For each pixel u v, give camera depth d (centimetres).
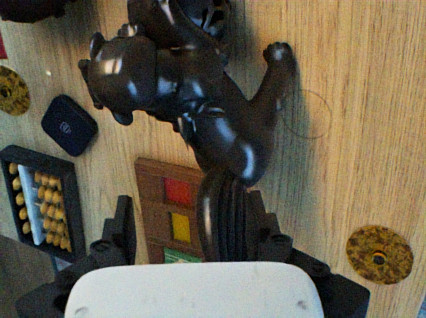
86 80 47.4
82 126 75.9
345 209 61.8
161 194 76.3
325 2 46.6
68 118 76.3
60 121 77.6
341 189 60.4
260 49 54.6
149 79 44.2
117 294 21.1
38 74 75.8
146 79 44.0
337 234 64.9
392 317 67.6
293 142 60.2
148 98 45.3
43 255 253.9
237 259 51.7
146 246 88.0
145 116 70.4
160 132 70.8
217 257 49.4
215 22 48.6
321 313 19.4
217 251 49.4
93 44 43.4
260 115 50.9
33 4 55.8
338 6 46.1
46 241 100.5
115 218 26.7
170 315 19.5
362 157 55.9
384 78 48.3
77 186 87.8
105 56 43.4
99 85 44.3
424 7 40.6
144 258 90.3
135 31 49.0
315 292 20.4
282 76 51.8
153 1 46.2
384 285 65.2
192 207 74.4
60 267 251.3
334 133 56.2
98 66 43.7
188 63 46.0
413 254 59.6
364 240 62.7
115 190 83.4
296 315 19.0
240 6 52.3
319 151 58.9
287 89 56.1
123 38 45.0
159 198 76.9
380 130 52.4
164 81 45.1
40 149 86.9
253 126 50.3
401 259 61.0
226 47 47.2
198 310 19.5
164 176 73.6
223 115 48.6
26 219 100.6
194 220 75.9
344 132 55.3
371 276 65.5
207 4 47.0
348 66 49.9
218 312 19.3
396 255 61.1
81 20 65.1
